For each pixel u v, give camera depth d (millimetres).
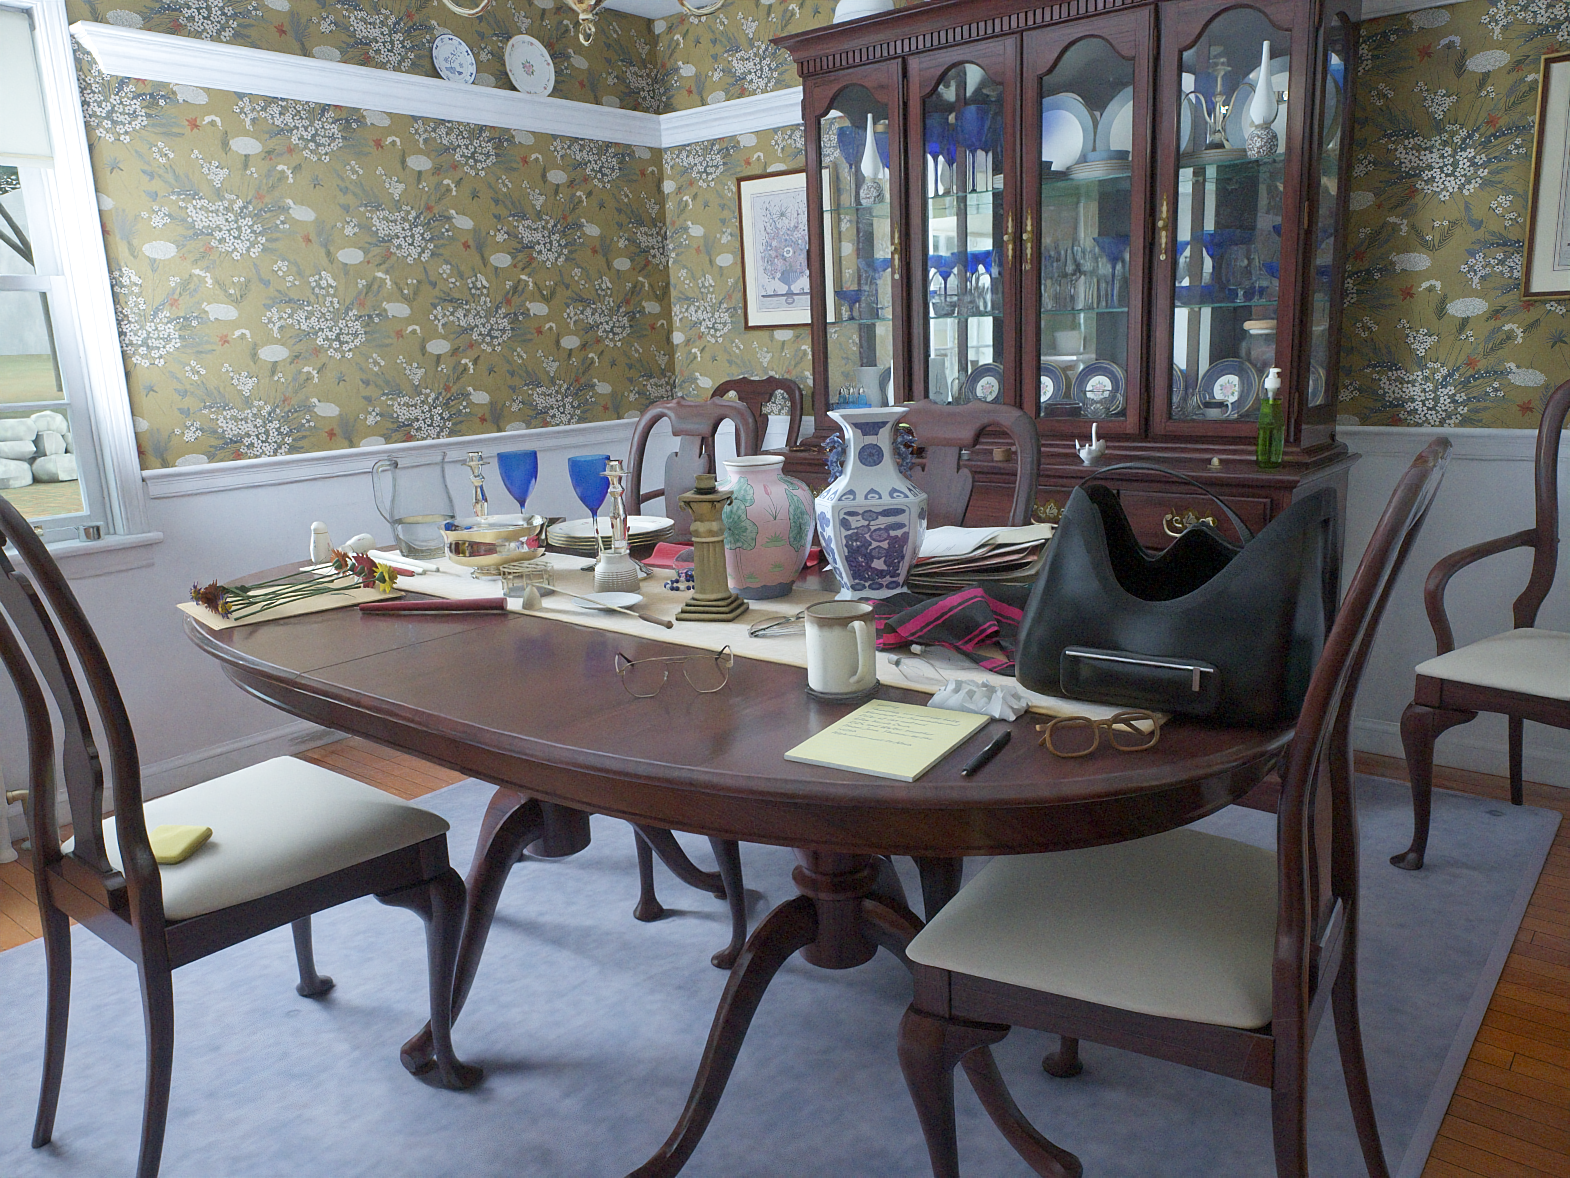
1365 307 3017
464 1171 1703
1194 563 1387
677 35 4282
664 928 2381
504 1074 1926
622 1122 1796
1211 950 1314
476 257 3852
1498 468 2898
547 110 3941
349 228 3499
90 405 3051
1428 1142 1688
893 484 1755
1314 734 1154
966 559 1873
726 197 4283
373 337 3597
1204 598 1235
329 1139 1784
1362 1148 1569
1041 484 3058
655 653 1619
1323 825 1343
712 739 1264
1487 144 2785
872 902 1723
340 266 3490
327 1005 2149
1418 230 2909
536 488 4144
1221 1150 1687
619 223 4311
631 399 4450
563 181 4093
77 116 2900
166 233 3104
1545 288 2755
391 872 1768
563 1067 1938
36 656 1604
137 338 3076
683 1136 1633
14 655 1685
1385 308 2988
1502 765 3008
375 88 3470
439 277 3753
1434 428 2949
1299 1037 1214
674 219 4464
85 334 3006
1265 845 2652
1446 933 2250
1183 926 1359
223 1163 1740
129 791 1523
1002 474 3121
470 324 3861
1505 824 2714
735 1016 1658
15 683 1698
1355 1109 1563
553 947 2323
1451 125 2823
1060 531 1342
